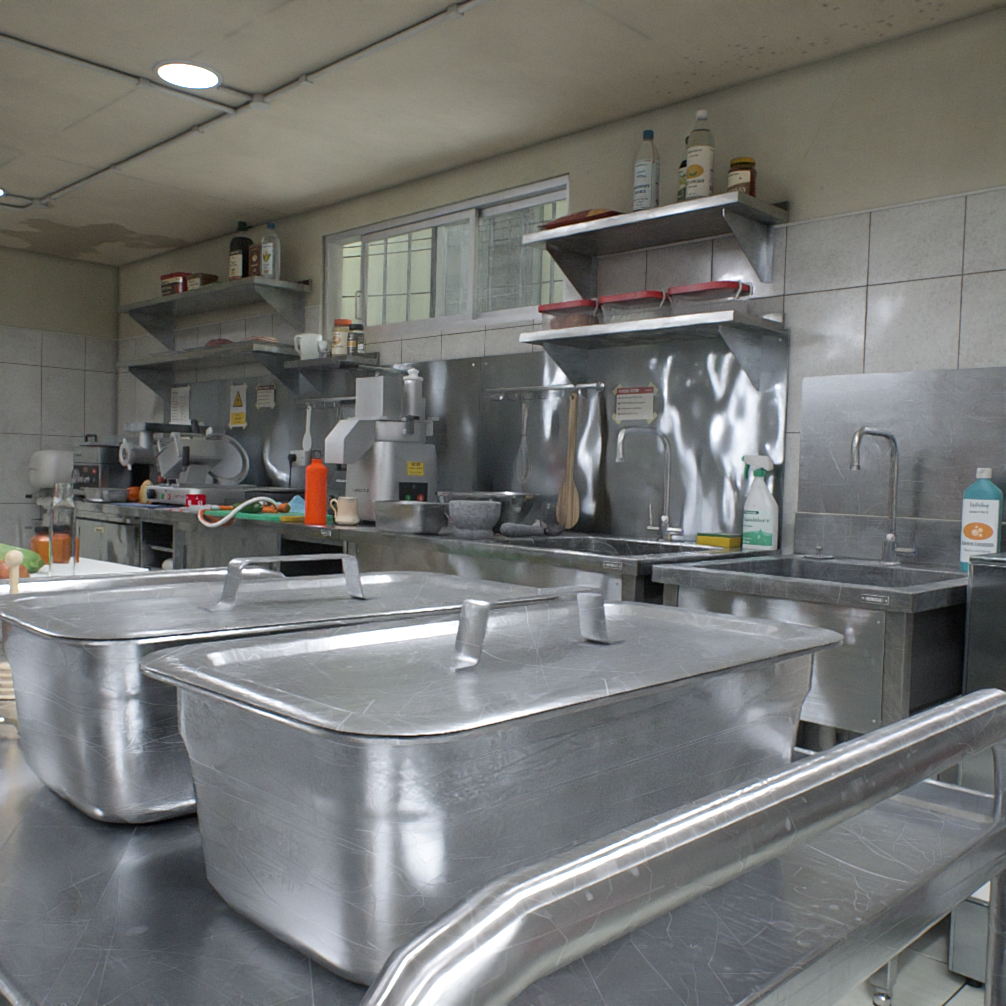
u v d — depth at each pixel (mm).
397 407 3524
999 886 506
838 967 352
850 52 2697
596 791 376
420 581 728
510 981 216
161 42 2765
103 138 3603
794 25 2548
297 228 4610
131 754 461
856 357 2690
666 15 2514
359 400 3569
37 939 365
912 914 399
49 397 5720
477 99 3118
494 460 3676
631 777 392
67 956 353
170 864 436
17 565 729
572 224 3096
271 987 336
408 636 485
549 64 2836
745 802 299
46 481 5342
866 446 2672
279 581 667
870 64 2658
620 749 380
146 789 467
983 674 2020
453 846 322
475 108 3196
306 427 4397
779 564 2645
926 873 416
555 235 3094
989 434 2448
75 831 472
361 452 3451
